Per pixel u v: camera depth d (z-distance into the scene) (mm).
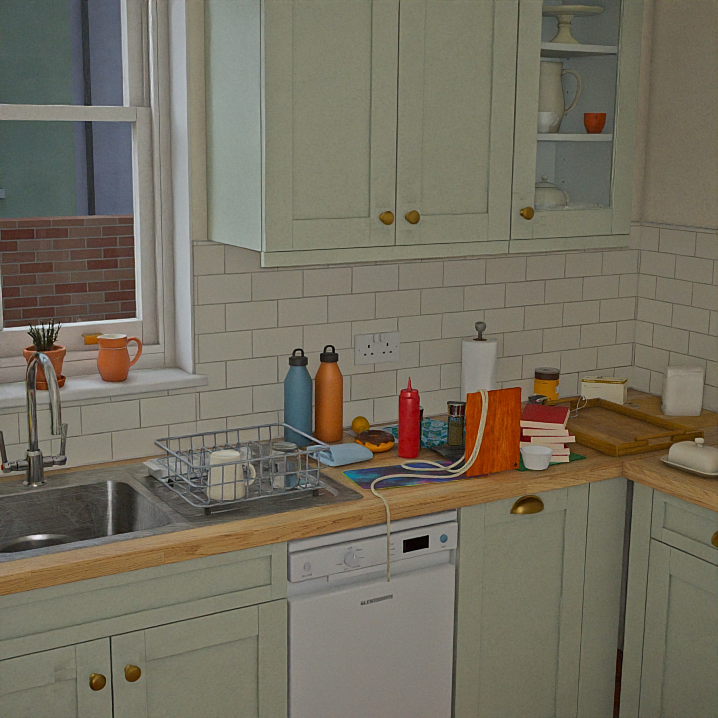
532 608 2896
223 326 2941
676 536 2818
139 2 2875
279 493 2548
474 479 2740
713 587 2729
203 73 2800
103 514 2699
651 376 3638
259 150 2578
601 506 2945
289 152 2590
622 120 3077
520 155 2923
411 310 3229
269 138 2559
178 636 2383
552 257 3457
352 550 2566
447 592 2734
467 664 2807
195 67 2787
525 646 2907
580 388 3611
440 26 2743
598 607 3005
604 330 3619
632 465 2872
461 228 2870
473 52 2804
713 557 2720
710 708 2784
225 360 2961
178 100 2832
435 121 2784
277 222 2606
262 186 2586
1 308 2788
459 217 2861
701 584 2761
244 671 2490
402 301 3208
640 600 2948
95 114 2816
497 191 2907
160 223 2929
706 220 3395
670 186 3505
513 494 2734
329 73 2615
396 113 2715
